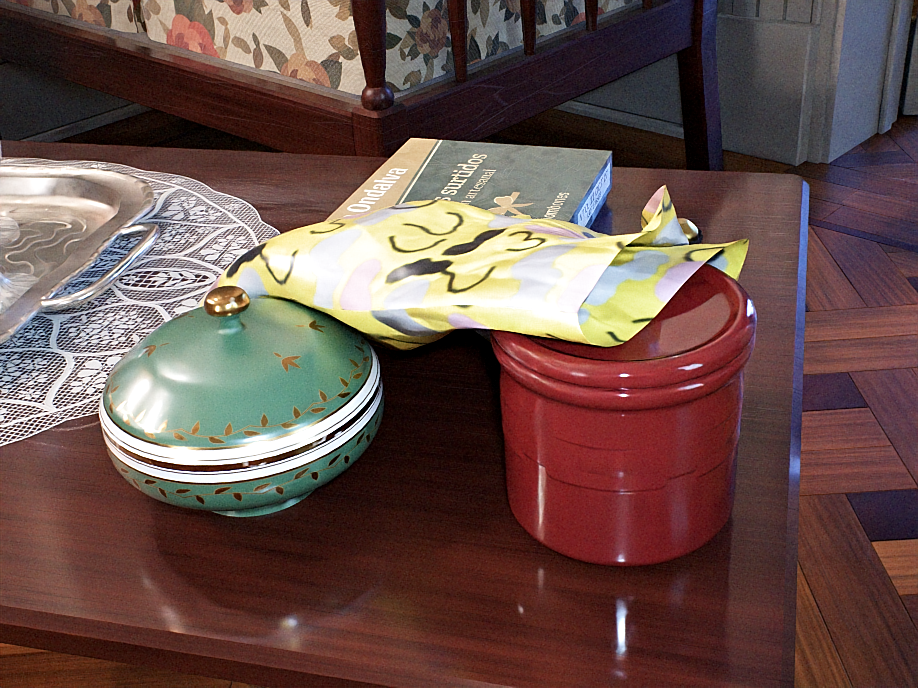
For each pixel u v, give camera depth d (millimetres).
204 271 748
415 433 575
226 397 480
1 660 1073
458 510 520
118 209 815
